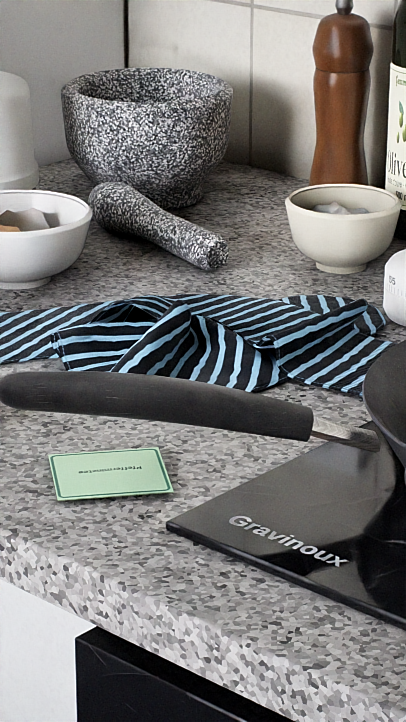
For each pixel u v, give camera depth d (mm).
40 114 1562
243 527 903
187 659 841
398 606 829
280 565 866
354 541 889
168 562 881
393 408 967
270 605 841
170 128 1389
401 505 927
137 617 857
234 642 815
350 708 776
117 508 936
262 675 808
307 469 968
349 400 1073
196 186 1448
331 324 1132
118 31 1609
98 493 945
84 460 980
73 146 1428
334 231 1260
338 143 1396
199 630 829
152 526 917
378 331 1183
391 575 857
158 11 1590
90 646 884
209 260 1286
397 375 989
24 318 1196
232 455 999
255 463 989
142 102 1384
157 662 869
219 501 931
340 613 835
